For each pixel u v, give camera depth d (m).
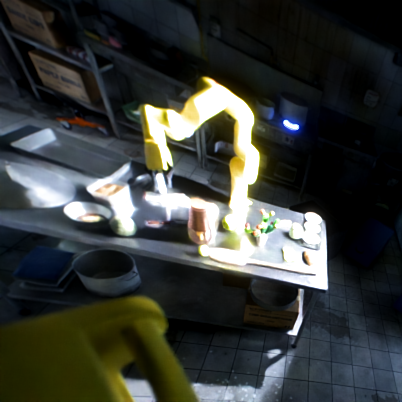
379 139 3.835
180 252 1.458
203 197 1.829
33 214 1.348
